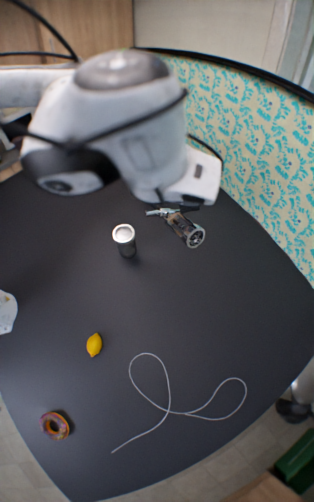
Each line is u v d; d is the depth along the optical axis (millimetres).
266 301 620
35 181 155
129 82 85
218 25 367
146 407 459
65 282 646
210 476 759
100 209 807
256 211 773
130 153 141
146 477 328
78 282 648
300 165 478
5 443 753
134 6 497
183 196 226
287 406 864
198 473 784
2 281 635
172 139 139
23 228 761
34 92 148
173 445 394
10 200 854
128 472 337
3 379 453
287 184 565
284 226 665
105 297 625
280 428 918
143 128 116
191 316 600
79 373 501
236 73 447
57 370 499
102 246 719
